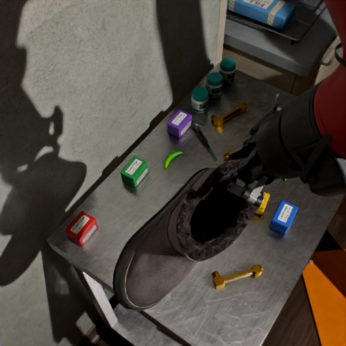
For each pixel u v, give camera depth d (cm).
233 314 85.2
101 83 88.9
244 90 123.0
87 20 75.9
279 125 41.1
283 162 41.9
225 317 84.9
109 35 83.3
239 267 91.1
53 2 67.1
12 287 97.9
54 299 119.9
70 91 81.6
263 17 129.1
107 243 94.9
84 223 93.4
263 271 90.5
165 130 114.4
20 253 94.0
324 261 181.3
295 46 128.4
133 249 65.3
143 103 108.5
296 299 173.0
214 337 82.6
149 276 63.5
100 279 90.0
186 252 54.5
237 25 134.9
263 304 86.3
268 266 91.1
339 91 32.3
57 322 129.4
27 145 78.7
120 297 65.1
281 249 93.4
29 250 96.5
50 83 75.8
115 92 95.1
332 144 34.8
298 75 128.7
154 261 63.0
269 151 42.7
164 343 144.6
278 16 126.0
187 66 119.6
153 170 106.6
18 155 77.9
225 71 121.3
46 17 67.5
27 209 88.3
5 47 63.5
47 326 124.6
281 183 103.8
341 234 190.1
